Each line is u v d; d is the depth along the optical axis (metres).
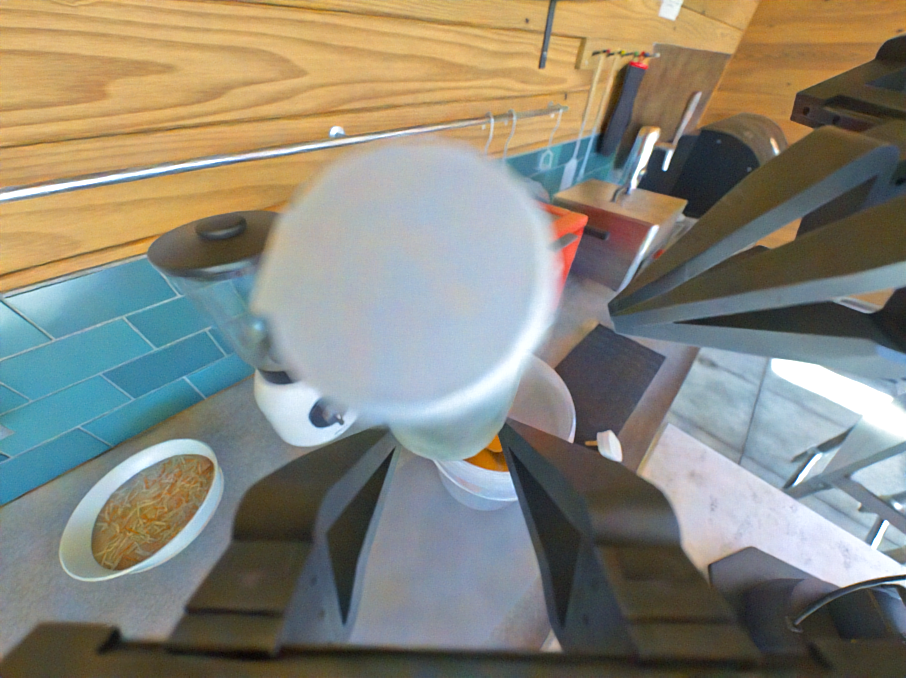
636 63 0.995
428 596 0.366
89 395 0.449
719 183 1.184
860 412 1.597
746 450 1.439
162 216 0.414
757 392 1.697
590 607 0.061
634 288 0.107
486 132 0.760
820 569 0.429
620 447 0.515
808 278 0.070
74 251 0.372
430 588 0.372
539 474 0.088
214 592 0.053
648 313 0.099
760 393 1.691
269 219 0.346
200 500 0.411
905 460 1.401
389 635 0.340
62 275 0.373
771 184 0.087
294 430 0.468
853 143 0.076
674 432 0.594
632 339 0.718
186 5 0.336
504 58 0.681
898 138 0.078
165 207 0.411
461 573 0.383
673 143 1.001
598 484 0.068
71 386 0.430
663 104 1.491
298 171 0.505
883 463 1.388
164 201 0.407
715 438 1.491
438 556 0.396
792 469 1.370
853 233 0.067
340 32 0.448
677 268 0.099
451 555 0.397
